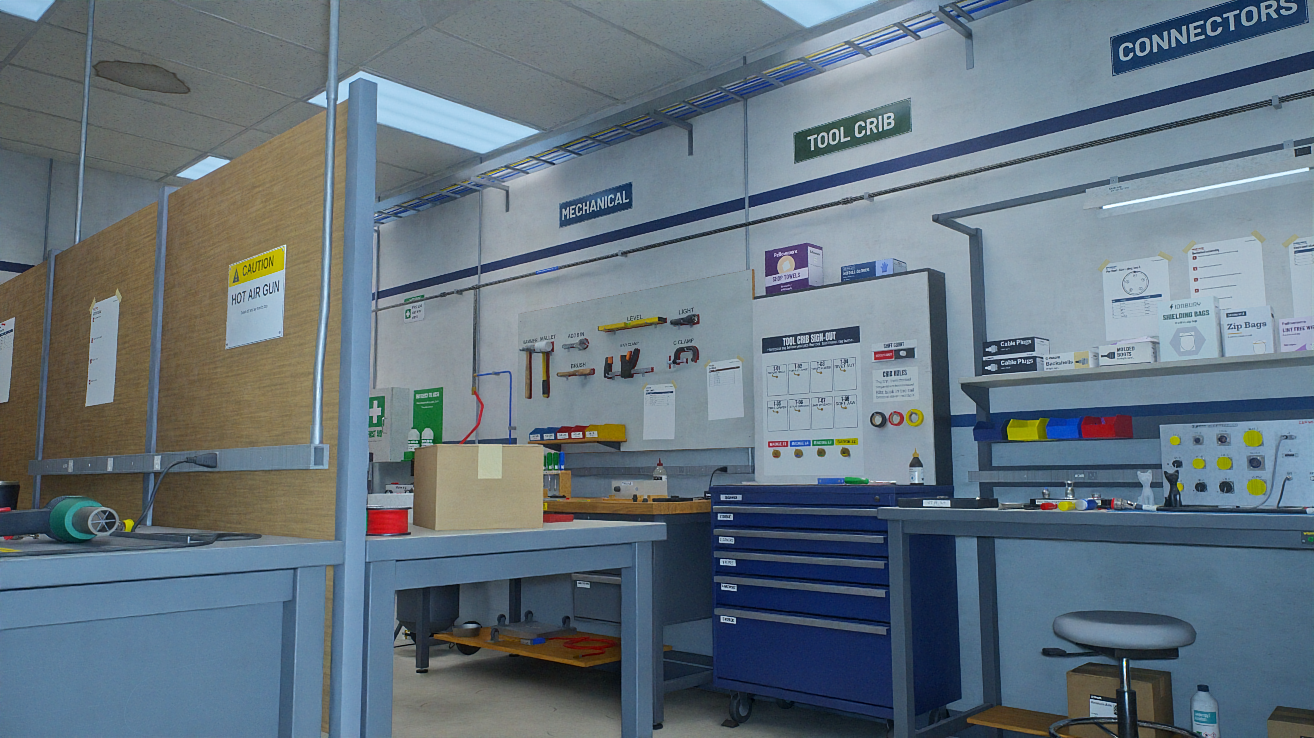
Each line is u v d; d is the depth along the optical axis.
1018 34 3.743
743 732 3.780
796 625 3.671
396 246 6.768
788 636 3.692
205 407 2.038
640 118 4.855
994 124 3.783
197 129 5.616
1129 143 3.428
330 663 1.604
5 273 5.889
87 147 5.909
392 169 6.359
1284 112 3.106
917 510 3.060
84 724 1.347
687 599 4.103
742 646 3.839
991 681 3.551
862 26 3.918
